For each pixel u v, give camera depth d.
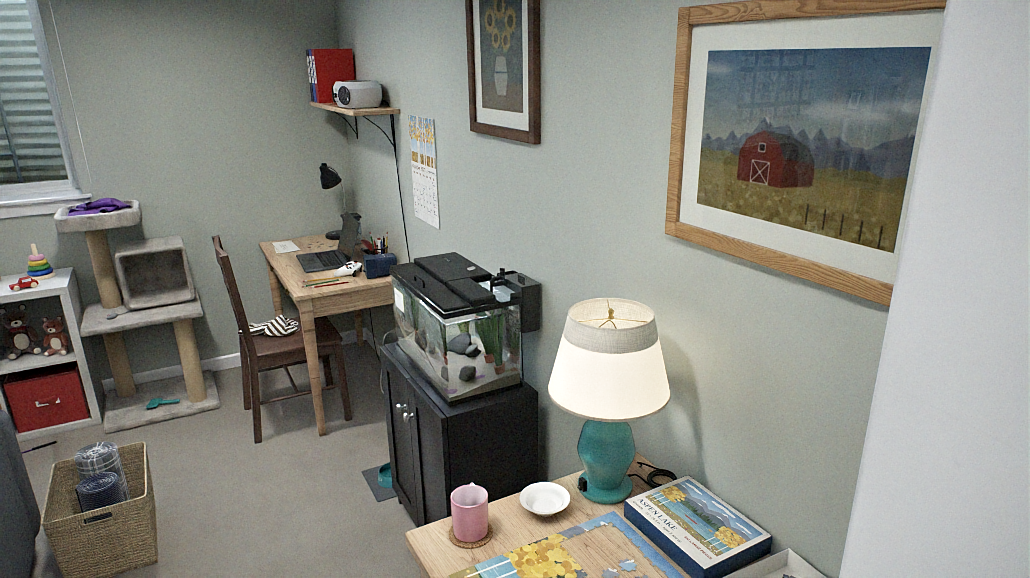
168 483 2.921
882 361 0.112
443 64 2.523
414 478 2.405
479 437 2.099
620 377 1.409
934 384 0.104
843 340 1.184
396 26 2.898
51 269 3.300
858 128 1.075
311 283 3.141
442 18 2.459
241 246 3.843
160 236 3.627
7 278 3.287
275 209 3.873
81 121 3.308
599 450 1.539
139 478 2.719
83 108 3.296
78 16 3.181
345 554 2.487
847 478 1.227
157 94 3.428
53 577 2.396
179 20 3.380
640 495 1.542
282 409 3.524
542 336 2.196
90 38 3.228
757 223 1.294
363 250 3.637
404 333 2.372
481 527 1.450
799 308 1.257
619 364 1.406
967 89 0.093
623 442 1.542
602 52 1.652
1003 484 0.097
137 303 3.413
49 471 3.020
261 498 2.812
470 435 2.080
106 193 3.448
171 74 3.432
